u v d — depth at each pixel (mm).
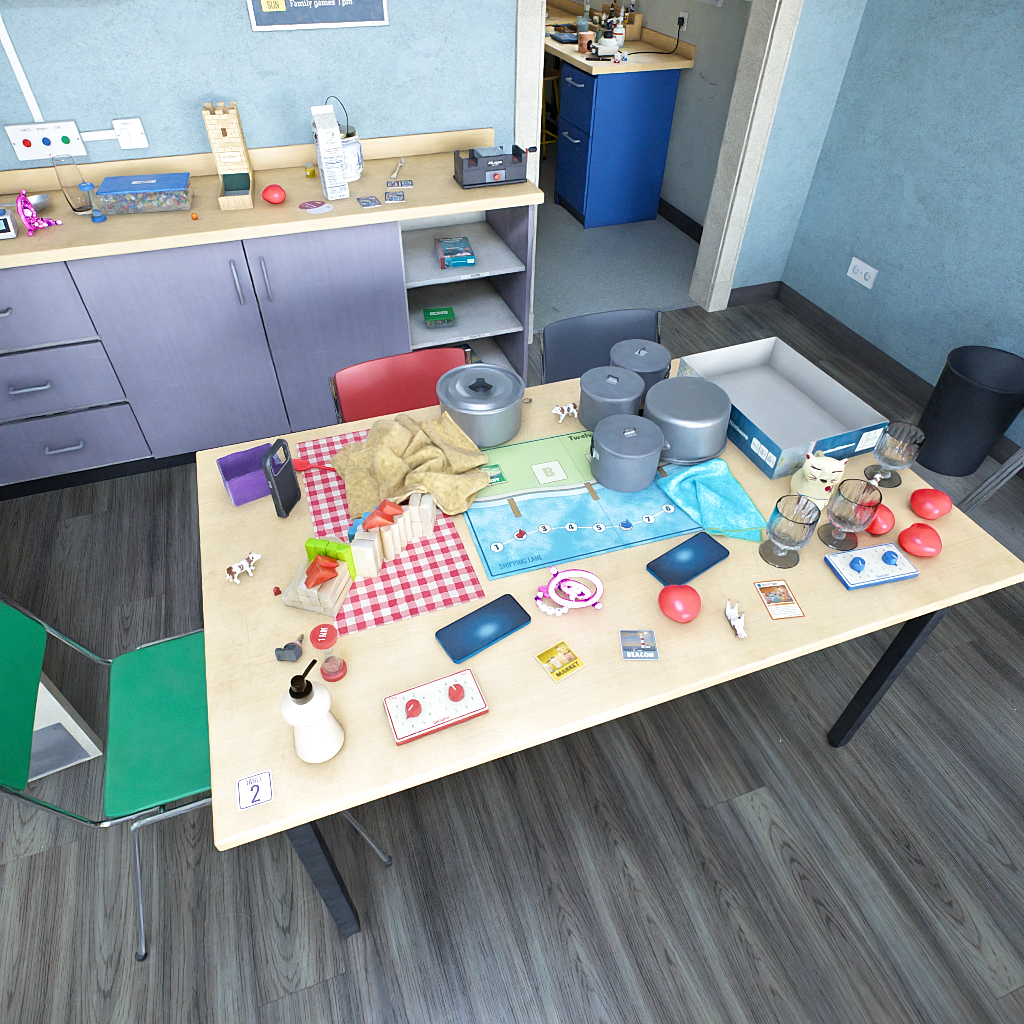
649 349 1656
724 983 1436
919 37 2631
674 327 3467
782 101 2971
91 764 1765
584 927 1508
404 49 2364
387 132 2519
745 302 3658
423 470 1399
